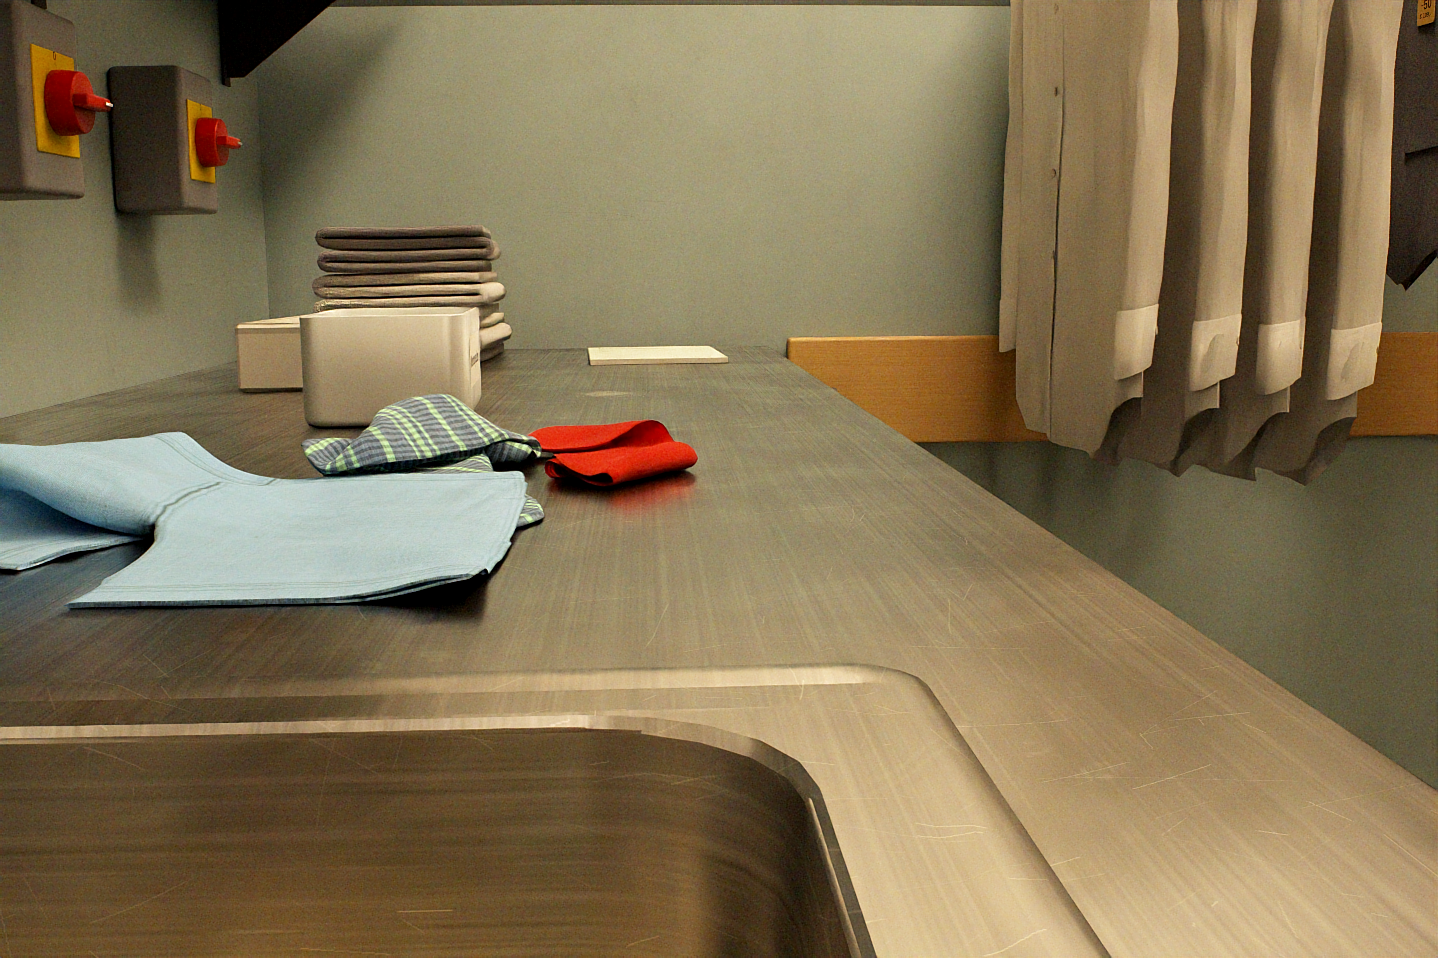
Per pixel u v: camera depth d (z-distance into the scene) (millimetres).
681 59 1749
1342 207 1294
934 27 1759
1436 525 1902
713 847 315
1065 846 255
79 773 318
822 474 706
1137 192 1277
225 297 1584
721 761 312
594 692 342
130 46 1291
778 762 298
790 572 484
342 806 322
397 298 1467
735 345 1810
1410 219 1448
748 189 1779
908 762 291
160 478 573
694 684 347
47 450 556
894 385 1809
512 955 327
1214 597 1900
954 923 220
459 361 930
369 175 1750
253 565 489
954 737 303
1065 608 430
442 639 401
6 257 1031
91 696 339
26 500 565
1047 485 1862
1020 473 1857
